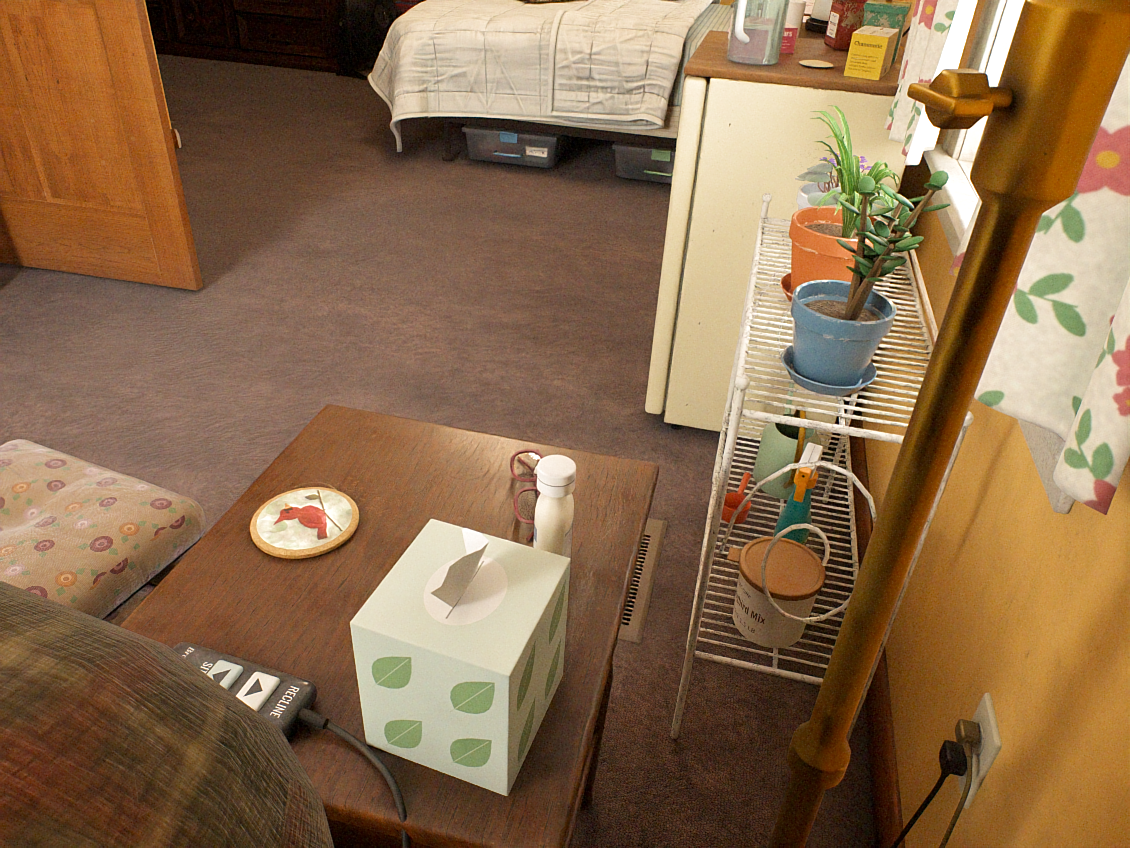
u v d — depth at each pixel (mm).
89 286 2540
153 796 137
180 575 733
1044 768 743
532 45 3366
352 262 2790
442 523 617
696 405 1965
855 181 1175
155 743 145
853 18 1770
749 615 1201
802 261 1172
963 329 387
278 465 872
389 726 579
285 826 153
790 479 1427
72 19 2145
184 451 1870
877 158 1583
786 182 1646
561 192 3505
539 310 2558
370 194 3364
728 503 1474
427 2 3745
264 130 4061
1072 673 723
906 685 1218
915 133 1292
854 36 1530
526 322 2486
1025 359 687
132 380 2107
